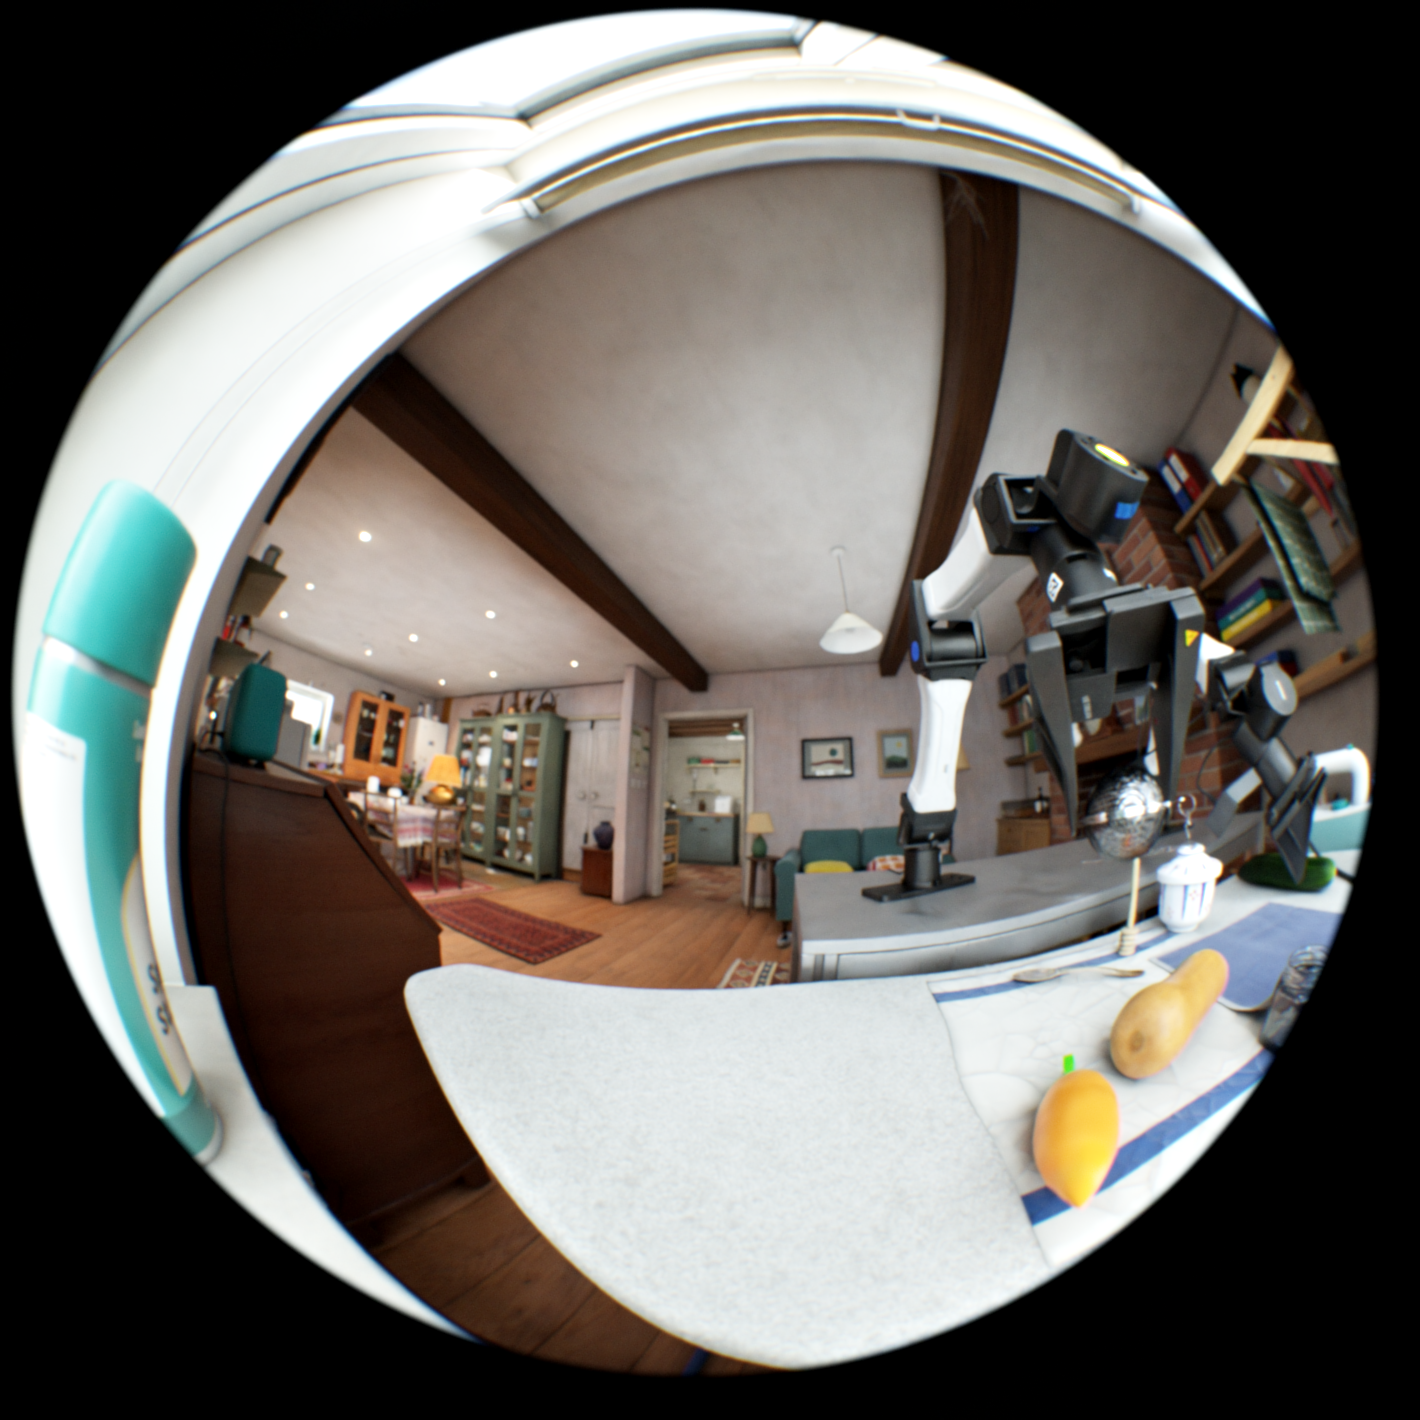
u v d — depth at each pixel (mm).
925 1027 188
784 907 2687
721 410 1270
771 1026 230
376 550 1961
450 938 1883
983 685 3331
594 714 4725
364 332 153
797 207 452
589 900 3476
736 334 936
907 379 993
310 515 1468
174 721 85
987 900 374
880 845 3023
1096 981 143
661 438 1419
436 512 1734
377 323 161
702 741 7371
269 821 289
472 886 3239
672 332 935
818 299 763
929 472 1397
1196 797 607
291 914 282
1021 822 2328
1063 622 141
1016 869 495
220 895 182
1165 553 745
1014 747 3056
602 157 157
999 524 228
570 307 804
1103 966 157
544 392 1142
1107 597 119
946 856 2387
